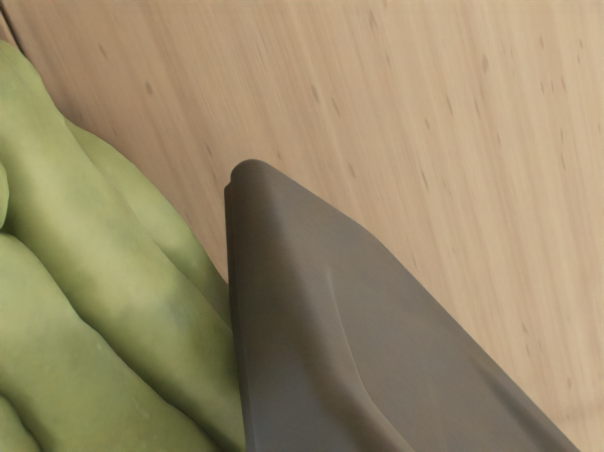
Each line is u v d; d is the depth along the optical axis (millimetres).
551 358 159
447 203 141
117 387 92
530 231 147
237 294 105
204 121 126
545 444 110
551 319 155
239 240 108
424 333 110
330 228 114
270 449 92
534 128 139
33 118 88
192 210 132
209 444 100
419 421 100
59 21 116
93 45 119
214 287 106
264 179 113
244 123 128
